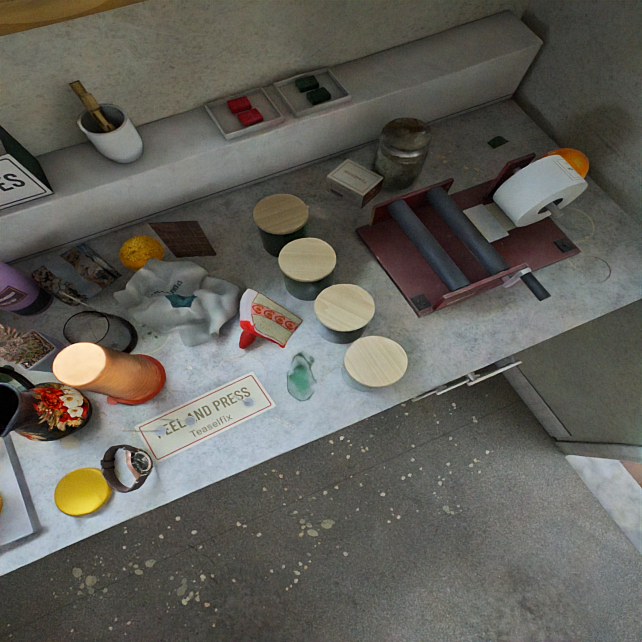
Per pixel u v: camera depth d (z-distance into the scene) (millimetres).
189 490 580
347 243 715
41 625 1276
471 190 739
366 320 558
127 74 572
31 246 673
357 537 1356
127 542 1349
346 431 1472
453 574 1321
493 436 1466
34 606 1292
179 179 665
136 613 1285
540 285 566
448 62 698
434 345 654
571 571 1326
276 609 1288
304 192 750
